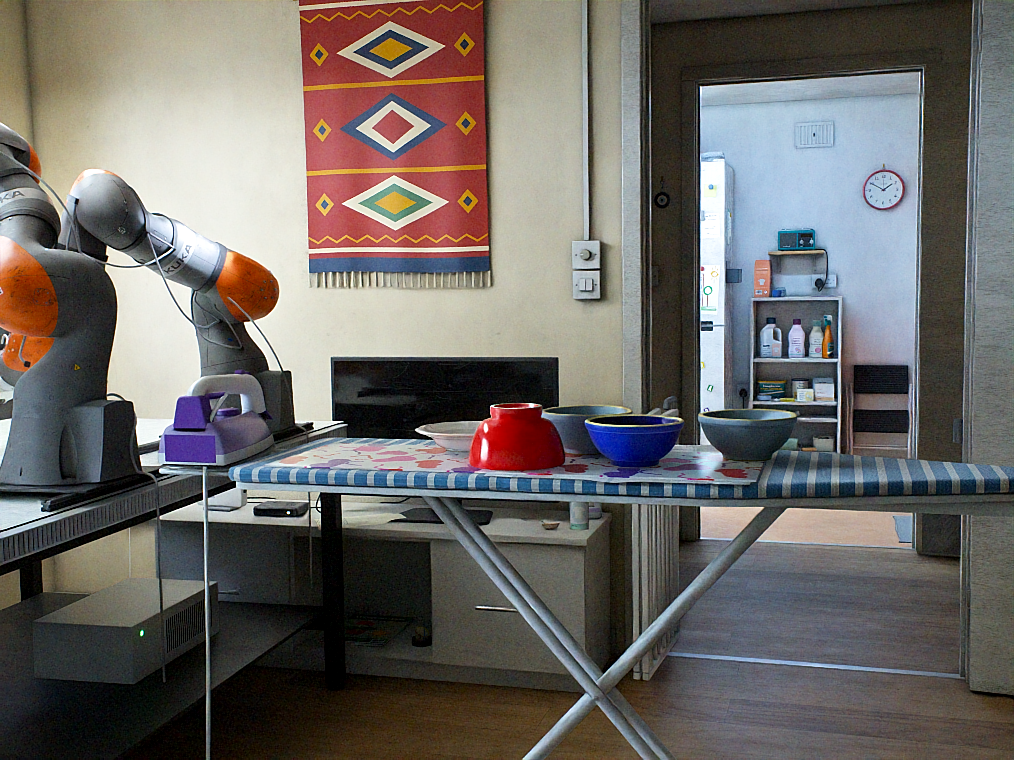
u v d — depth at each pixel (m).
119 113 4.041
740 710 3.236
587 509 3.417
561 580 3.344
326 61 3.790
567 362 3.681
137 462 2.334
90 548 4.226
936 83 4.808
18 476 2.227
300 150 3.869
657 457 1.748
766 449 1.787
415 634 3.602
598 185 3.606
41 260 2.233
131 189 2.697
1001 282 3.230
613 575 3.699
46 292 2.212
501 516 3.632
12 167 2.397
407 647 3.581
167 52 3.971
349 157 3.802
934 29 4.876
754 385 7.584
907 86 7.026
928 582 4.561
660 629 1.847
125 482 2.336
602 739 3.044
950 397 4.885
